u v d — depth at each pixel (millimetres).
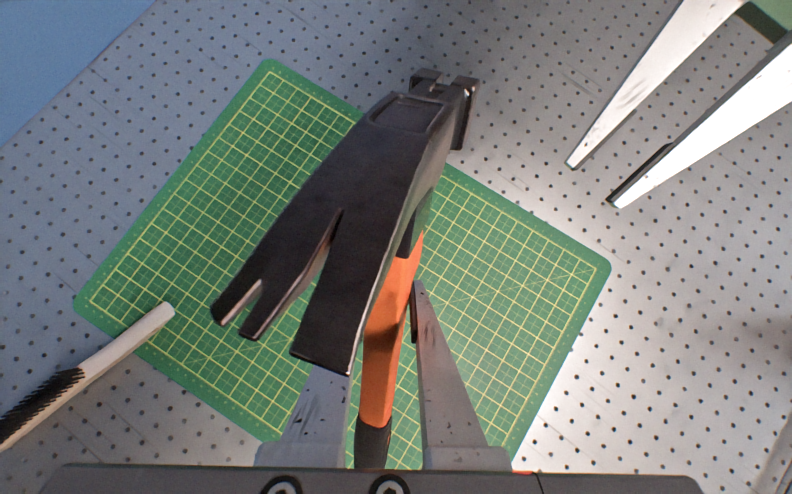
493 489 73
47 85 519
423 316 149
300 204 80
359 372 475
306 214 78
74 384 442
